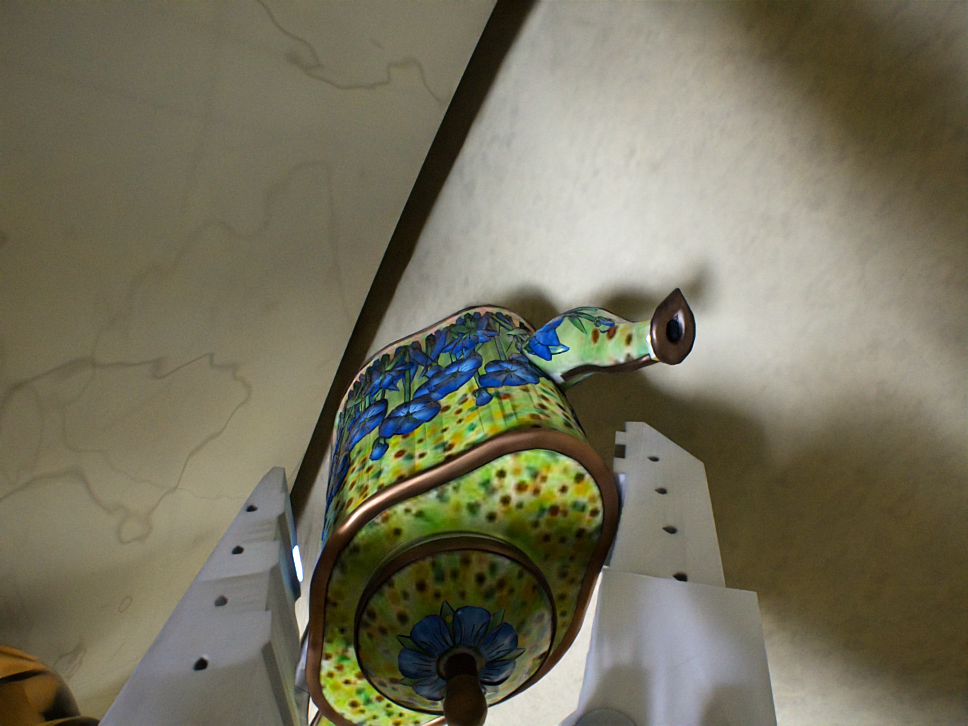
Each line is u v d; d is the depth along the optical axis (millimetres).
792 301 115
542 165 148
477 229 168
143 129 89
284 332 161
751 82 110
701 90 117
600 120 135
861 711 121
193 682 59
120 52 77
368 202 146
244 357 156
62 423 121
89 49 74
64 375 112
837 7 96
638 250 136
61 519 144
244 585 73
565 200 146
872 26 93
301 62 102
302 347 173
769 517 129
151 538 187
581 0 130
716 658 50
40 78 72
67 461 131
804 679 130
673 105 122
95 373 119
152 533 185
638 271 138
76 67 74
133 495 162
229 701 57
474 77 156
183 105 91
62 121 78
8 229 83
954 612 104
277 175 119
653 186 130
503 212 160
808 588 125
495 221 163
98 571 176
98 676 237
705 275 127
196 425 161
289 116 110
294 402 193
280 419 194
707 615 55
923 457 103
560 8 134
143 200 99
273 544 81
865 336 107
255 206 120
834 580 121
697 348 132
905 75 91
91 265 100
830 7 97
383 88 121
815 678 128
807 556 124
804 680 130
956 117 88
